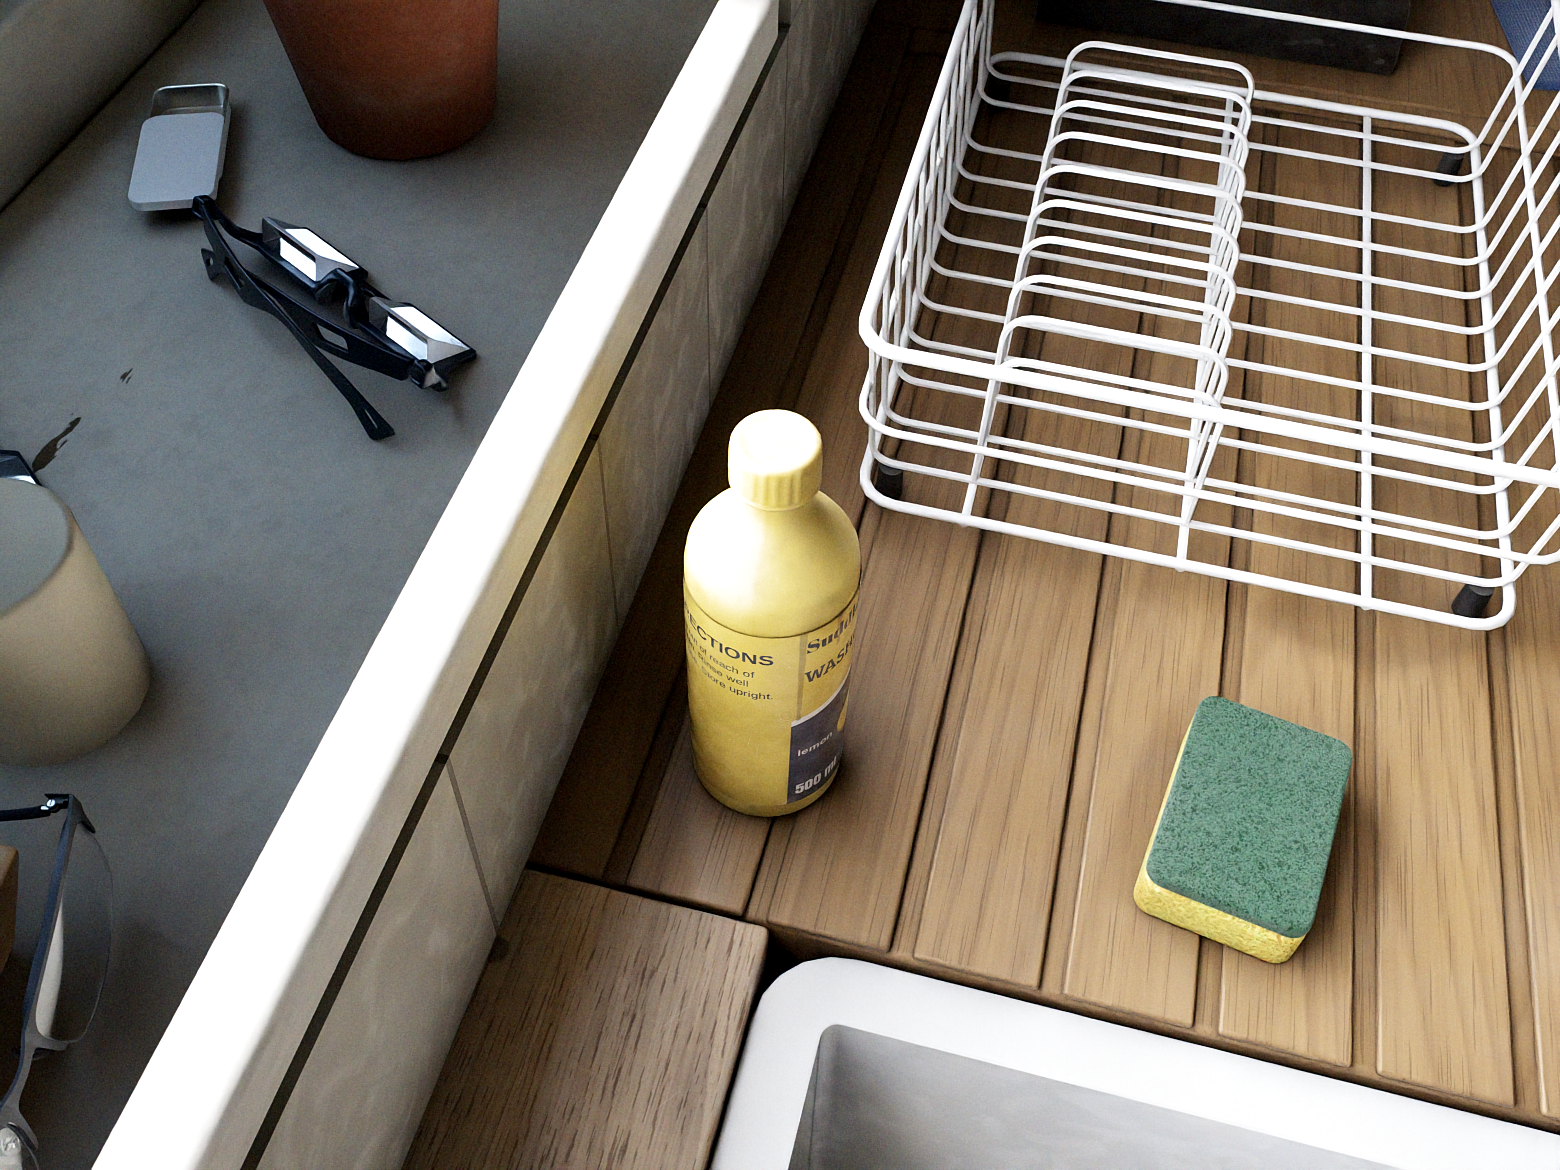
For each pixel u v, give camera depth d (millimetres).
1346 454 753
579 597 589
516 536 489
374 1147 485
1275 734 605
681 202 608
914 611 682
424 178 603
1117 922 585
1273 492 703
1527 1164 539
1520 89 834
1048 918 586
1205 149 918
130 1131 360
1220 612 686
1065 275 837
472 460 504
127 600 462
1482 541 723
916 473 737
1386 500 733
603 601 628
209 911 397
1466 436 763
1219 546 711
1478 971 576
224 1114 365
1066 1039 565
